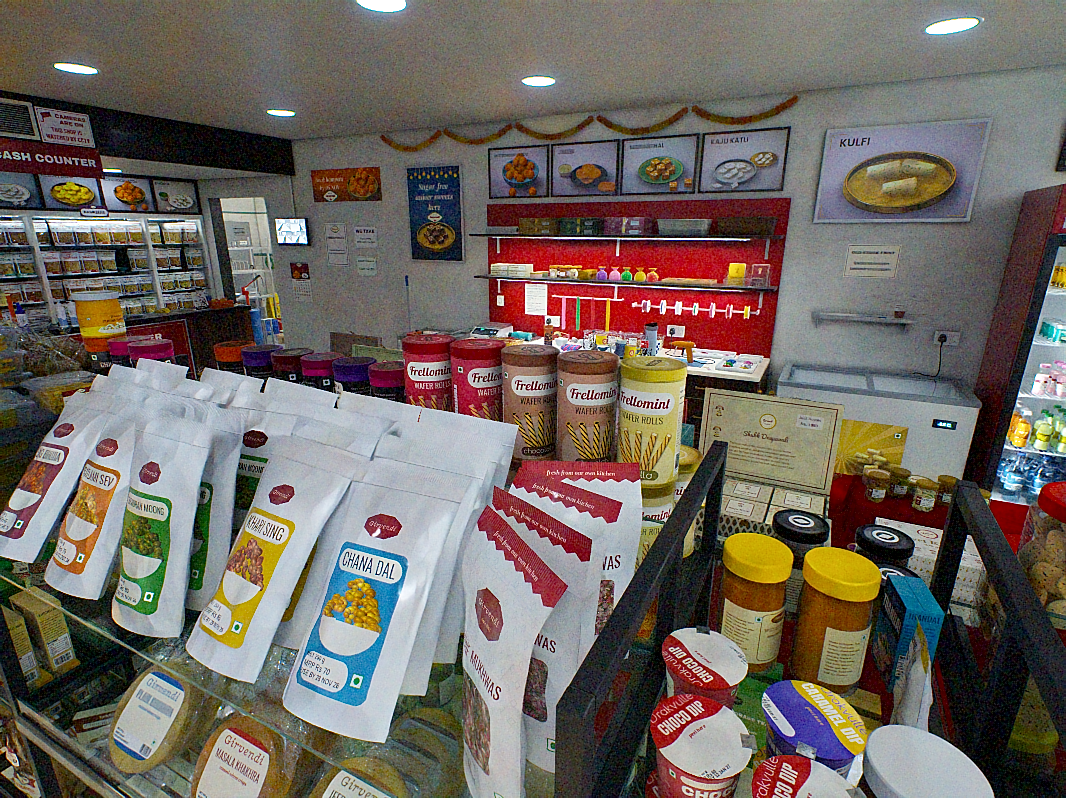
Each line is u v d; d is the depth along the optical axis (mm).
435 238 5147
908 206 3488
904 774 478
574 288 4646
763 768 441
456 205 4955
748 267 3997
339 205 5577
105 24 2488
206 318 4838
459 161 4842
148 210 6045
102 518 868
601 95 3719
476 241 4974
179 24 2475
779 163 3747
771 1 2198
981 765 607
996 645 702
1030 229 3017
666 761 458
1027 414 3069
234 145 5136
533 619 474
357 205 5474
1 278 5067
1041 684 482
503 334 4817
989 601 776
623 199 4289
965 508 771
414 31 2533
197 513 830
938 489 1940
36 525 944
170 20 2429
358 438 799
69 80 3443
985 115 3236
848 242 3698
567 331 4779
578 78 3304
